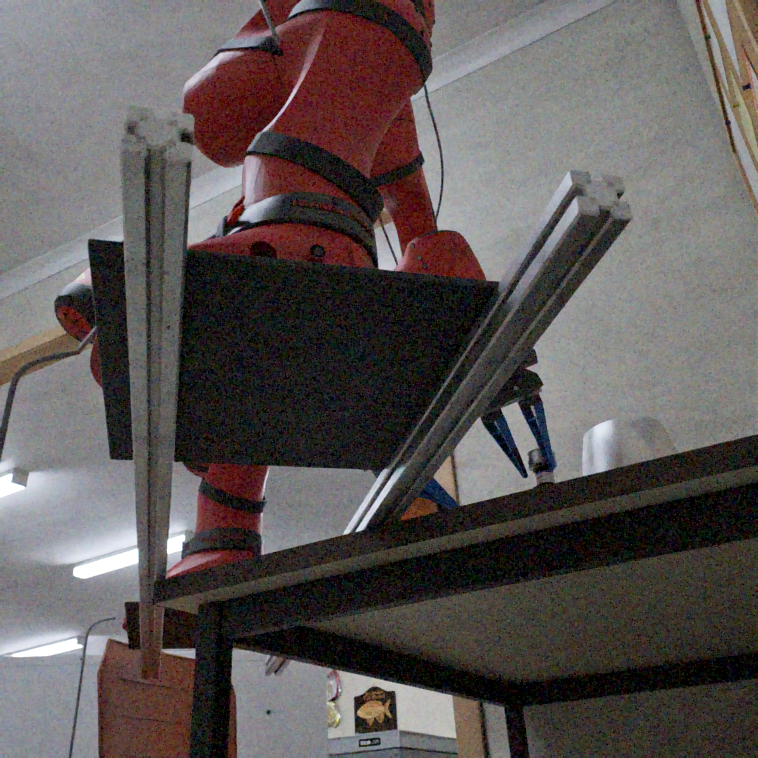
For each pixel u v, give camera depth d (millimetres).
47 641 9333
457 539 749
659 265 1920
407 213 1177
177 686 1522
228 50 754
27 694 2024
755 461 628
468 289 493
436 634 1117
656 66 2185
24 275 3385
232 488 1311
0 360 3213
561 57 2380
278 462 706
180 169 350
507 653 1276
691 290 1851
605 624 1124
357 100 681
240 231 602
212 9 2376
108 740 1307
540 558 725
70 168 2895
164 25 2413
